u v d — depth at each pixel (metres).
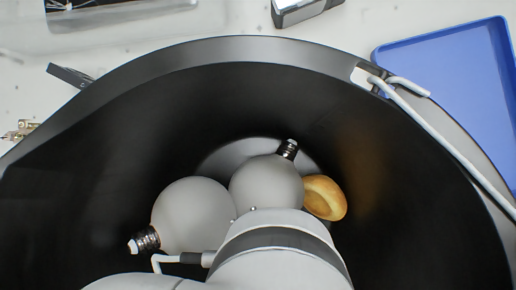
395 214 0.243
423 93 0.143
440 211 0.182
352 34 0.406
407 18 0.400
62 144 0.173
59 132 0.162
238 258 0.119
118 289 0.089
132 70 0.158
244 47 0.153
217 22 0.421
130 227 0.288
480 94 0.392
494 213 0.145
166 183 0.346
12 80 0.448
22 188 0.177
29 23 0.444
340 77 0.149
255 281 0.101
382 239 0.272
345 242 0.352
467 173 0.146
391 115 0.157
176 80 0.168
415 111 0.142
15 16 0.445
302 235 0.133
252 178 0.316
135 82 0.158
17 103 0.448
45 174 0.184
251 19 0.417
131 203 0.282
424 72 0.397
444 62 0.394
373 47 0.404
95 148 0.196
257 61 0.153
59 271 0.206
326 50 0.150
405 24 0.400
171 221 0.274
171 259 0.173
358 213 0.324
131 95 0.165
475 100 0.392
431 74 0.396
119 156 0.224
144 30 0.430
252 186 0.312
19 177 0.173
